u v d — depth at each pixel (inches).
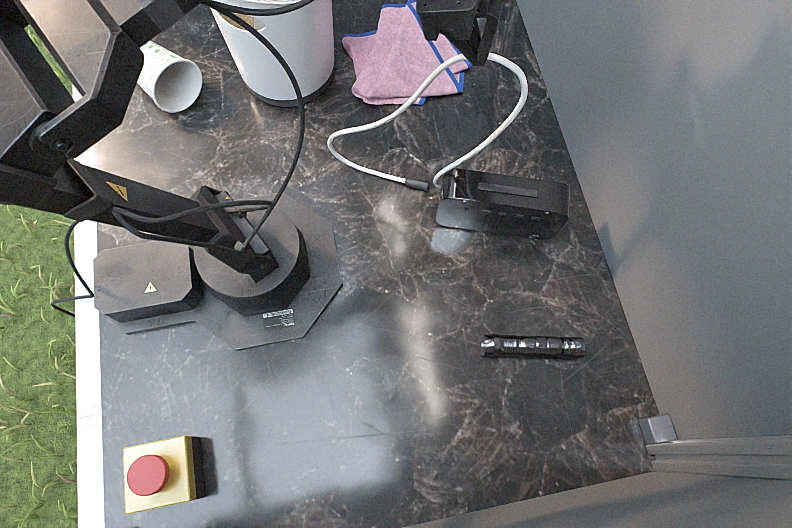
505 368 26.96
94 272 25.95
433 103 31.93
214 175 30.14
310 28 26.32
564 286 28.40
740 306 19.47
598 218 28.90
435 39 15.71
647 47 22.07
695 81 19.66
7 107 11.15
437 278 28.42
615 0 23.70
